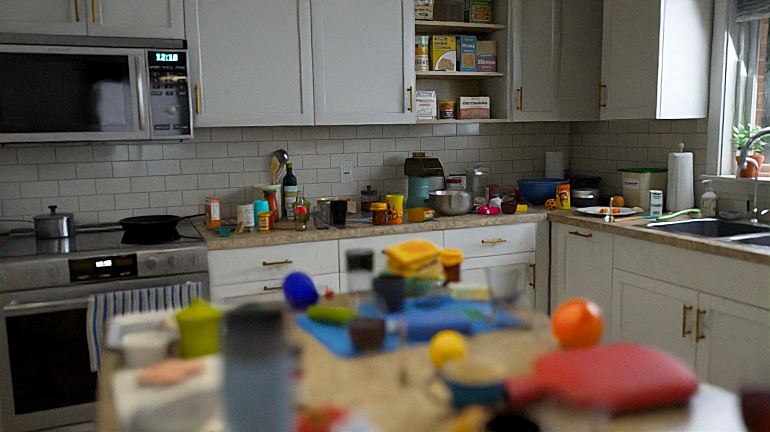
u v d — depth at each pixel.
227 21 2.819
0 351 2.321
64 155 2.913
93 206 2.984
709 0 2.963
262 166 3.266
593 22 3.566
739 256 2.227
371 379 1.135
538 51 3.457
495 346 1.291
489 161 3.783
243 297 2.684
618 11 3.110
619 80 3.135
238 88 2.871
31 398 2.380
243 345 0.659
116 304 2.389
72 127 2.552
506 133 3.804
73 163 2.931
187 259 2.531
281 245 2.712
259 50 2.887
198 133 3.126
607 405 0.958
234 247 2.628
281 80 2.941
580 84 3.582
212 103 2.836
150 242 2.565
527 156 3.880
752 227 2.727
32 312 2.345
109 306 2.379
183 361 1.148
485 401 0.950
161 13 2.713
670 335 2.558
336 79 3.041
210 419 0.784
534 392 1.001
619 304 2.800
